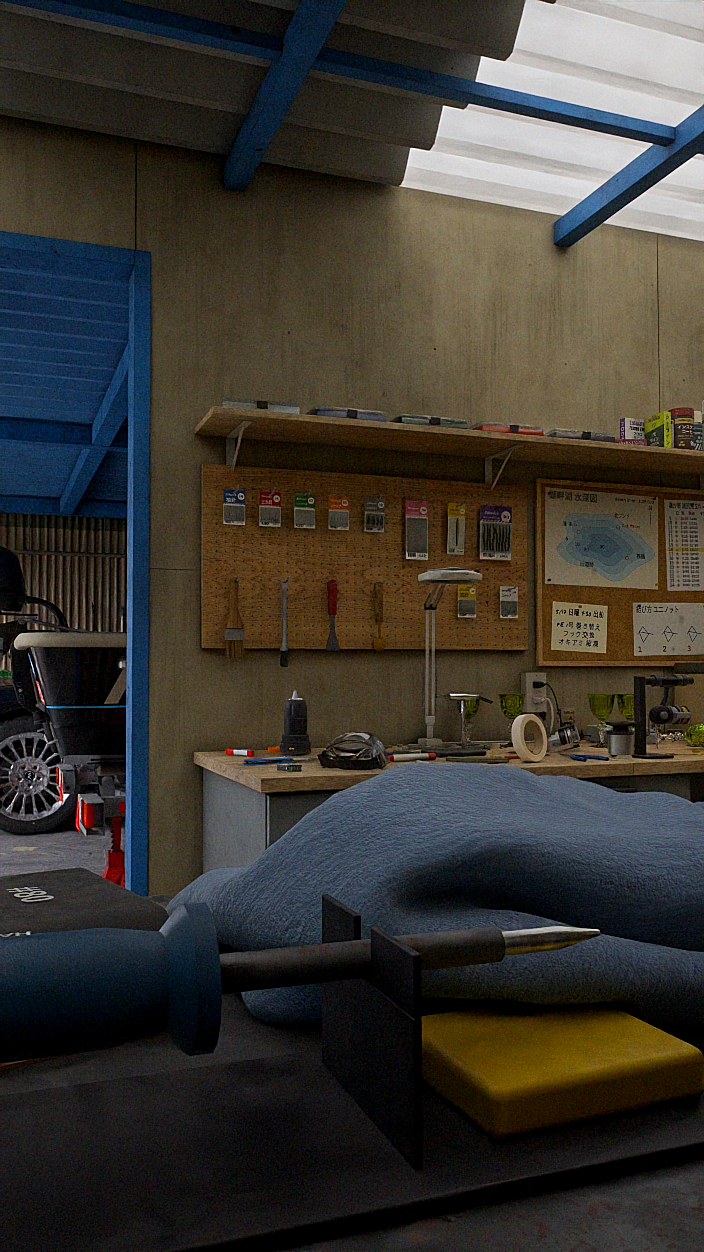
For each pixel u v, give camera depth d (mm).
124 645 3632
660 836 308
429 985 260
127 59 2344
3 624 4200
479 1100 219
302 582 2759
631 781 2332
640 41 2326
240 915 291
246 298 2760
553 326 3104
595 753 2569
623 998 264
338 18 2138
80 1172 203
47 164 2586
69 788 4834
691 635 3224
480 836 279
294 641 2744
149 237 2672
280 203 2805
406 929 263
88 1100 237
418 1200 192
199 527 2688
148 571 2630
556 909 288
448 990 260
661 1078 231
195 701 2666
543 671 3043
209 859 2541
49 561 8198
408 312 2932
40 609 8159
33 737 5817
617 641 3125
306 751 2531
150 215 2675
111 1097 238
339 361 2849
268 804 2026
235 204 2759
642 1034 246
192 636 2670
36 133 2579
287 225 2810
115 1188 196
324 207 2852
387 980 217
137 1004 203
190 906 218
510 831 284
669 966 269
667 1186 204
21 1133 220
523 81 2465
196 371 2702
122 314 3998
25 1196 193
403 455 2908
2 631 4197
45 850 5286
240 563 2699
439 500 2916
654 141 2574
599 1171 206
